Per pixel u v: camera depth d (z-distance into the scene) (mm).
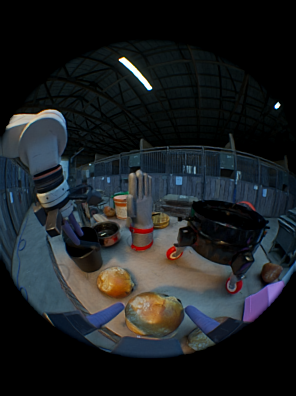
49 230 69
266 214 1588
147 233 326
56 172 90
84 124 4012
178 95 2174
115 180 4392
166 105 2922
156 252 330
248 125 1820
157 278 211
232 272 120
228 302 65
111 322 54
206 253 188
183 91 1880
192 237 245
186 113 3159
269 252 439
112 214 639
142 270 242
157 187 3574
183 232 257
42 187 74
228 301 68
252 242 112
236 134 2997
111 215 640
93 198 147
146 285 185
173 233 462
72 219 162
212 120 2975
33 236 776
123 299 132
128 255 307
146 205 329
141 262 277
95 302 99
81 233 195
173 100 2540
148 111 3403
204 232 206
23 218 1038
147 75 1273
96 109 2881
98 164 4947
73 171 6575
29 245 508
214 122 3045
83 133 4988
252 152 3399
